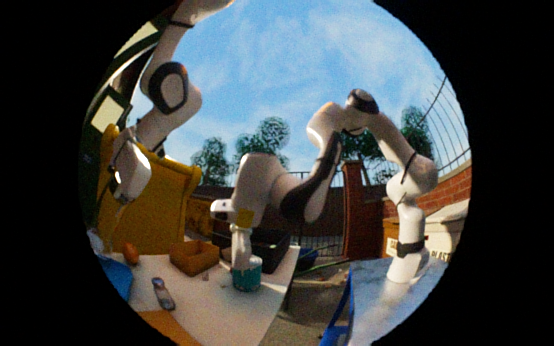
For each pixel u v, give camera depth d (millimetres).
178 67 92
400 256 130
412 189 164
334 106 303
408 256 101
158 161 460
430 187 95
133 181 93
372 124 284
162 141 170
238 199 240
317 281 998
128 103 439
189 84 151
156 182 505
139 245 264
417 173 143
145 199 410
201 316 68
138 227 309
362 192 1759
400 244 155
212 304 128
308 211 196
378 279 150
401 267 102
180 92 133
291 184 234
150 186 459
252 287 238
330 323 174
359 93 234
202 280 224
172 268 206
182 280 174
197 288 172
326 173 222
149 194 445
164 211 531
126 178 85
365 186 3708
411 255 92
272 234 846
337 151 243
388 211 1199
